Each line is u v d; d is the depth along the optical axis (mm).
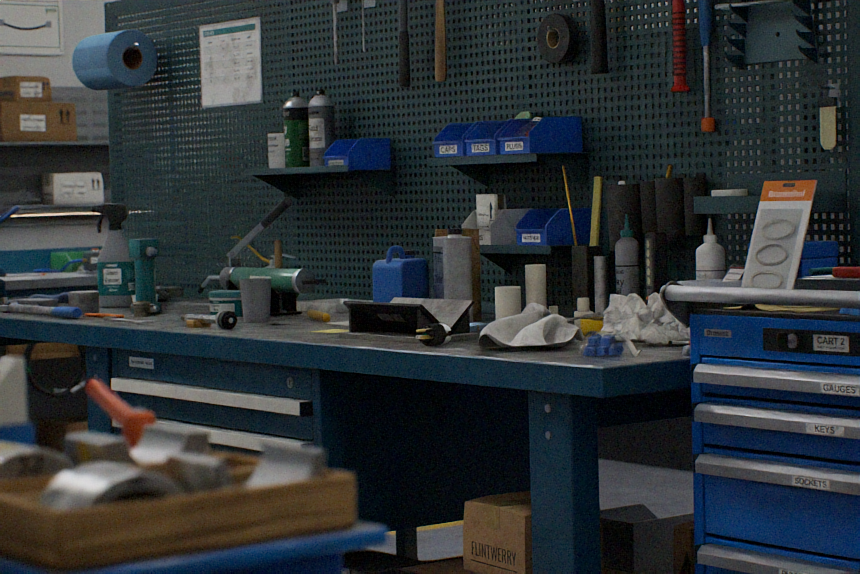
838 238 3702
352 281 4973
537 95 4404
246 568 1176
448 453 4059
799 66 3756
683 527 3626
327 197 5042
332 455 3889
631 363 3210
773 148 3820
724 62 3911
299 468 1202
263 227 4742
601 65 4134
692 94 3986
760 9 3822
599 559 3321
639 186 4066
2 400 1402
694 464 3221
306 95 5094
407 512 4000
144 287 4889
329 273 5053
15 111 7545
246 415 4092
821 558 3058
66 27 7861
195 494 1138
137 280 4895
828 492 3039
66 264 7453
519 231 4232
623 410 3386
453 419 4065
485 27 4500
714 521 3238
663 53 4046
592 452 3306
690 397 3480
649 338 3522
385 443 3964
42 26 7792
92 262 7466
